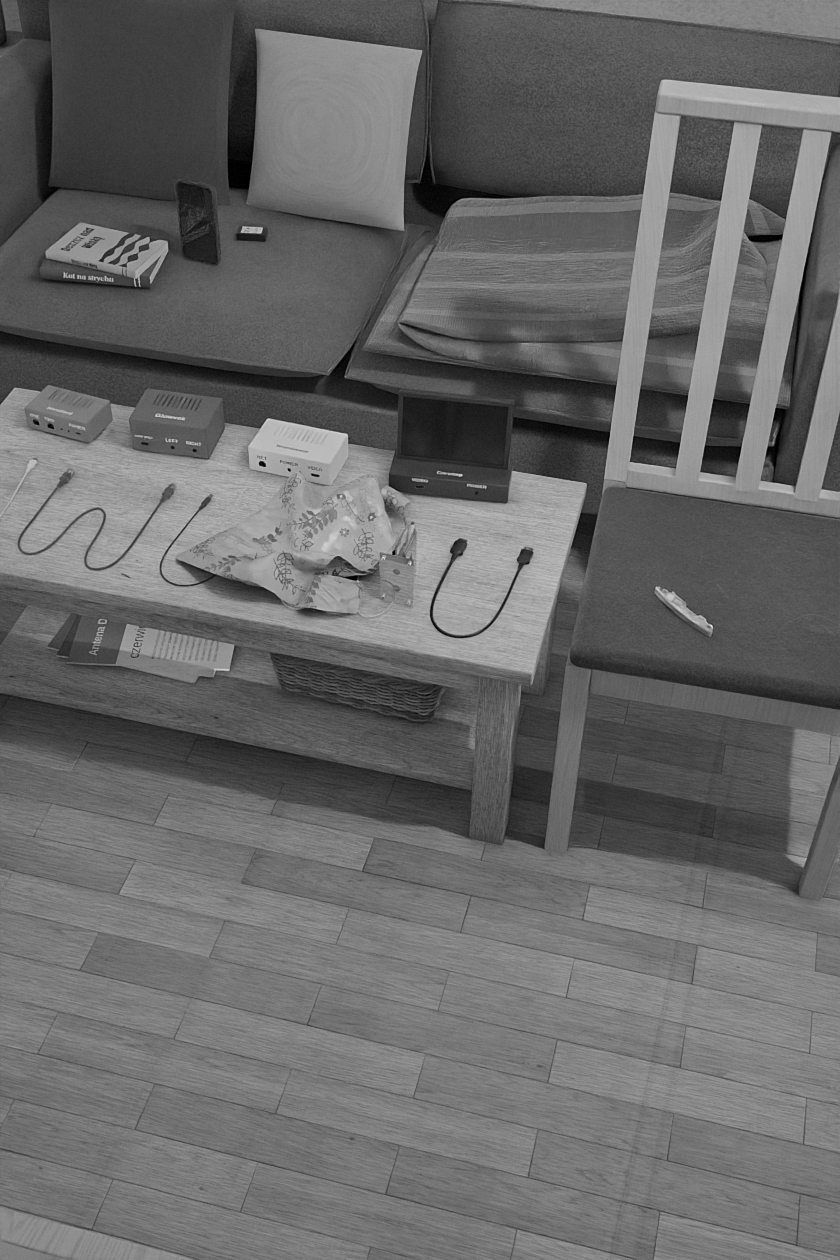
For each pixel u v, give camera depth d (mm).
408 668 2104
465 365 2519
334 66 2751
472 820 2280
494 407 2221
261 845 2295
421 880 2251
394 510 2232
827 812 2097
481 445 2256
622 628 2006
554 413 2539
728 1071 2020
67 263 2708
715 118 1935
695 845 2312
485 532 2218
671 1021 2077
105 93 2830
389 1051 2033
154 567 2143
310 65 2760
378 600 2099
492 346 2536
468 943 2167
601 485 2659
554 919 2202
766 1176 1908
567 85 2749
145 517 2229
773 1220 1865
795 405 2442
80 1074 1998
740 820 2351
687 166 2796
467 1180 1897
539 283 2694
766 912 2219
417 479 2260
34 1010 2070
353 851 2290
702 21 2910
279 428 2328
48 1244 1085
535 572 2151
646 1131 1952
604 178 2860
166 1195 1874
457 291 2665
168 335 2663
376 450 2368
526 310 2620
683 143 2768
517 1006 2090
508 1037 2053
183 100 2815
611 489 2239
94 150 2896
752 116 1921
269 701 2348
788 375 2484
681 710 2531
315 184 2838
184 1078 1996
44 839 2297
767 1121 1966
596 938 2178
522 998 2100
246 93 2930
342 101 2755
